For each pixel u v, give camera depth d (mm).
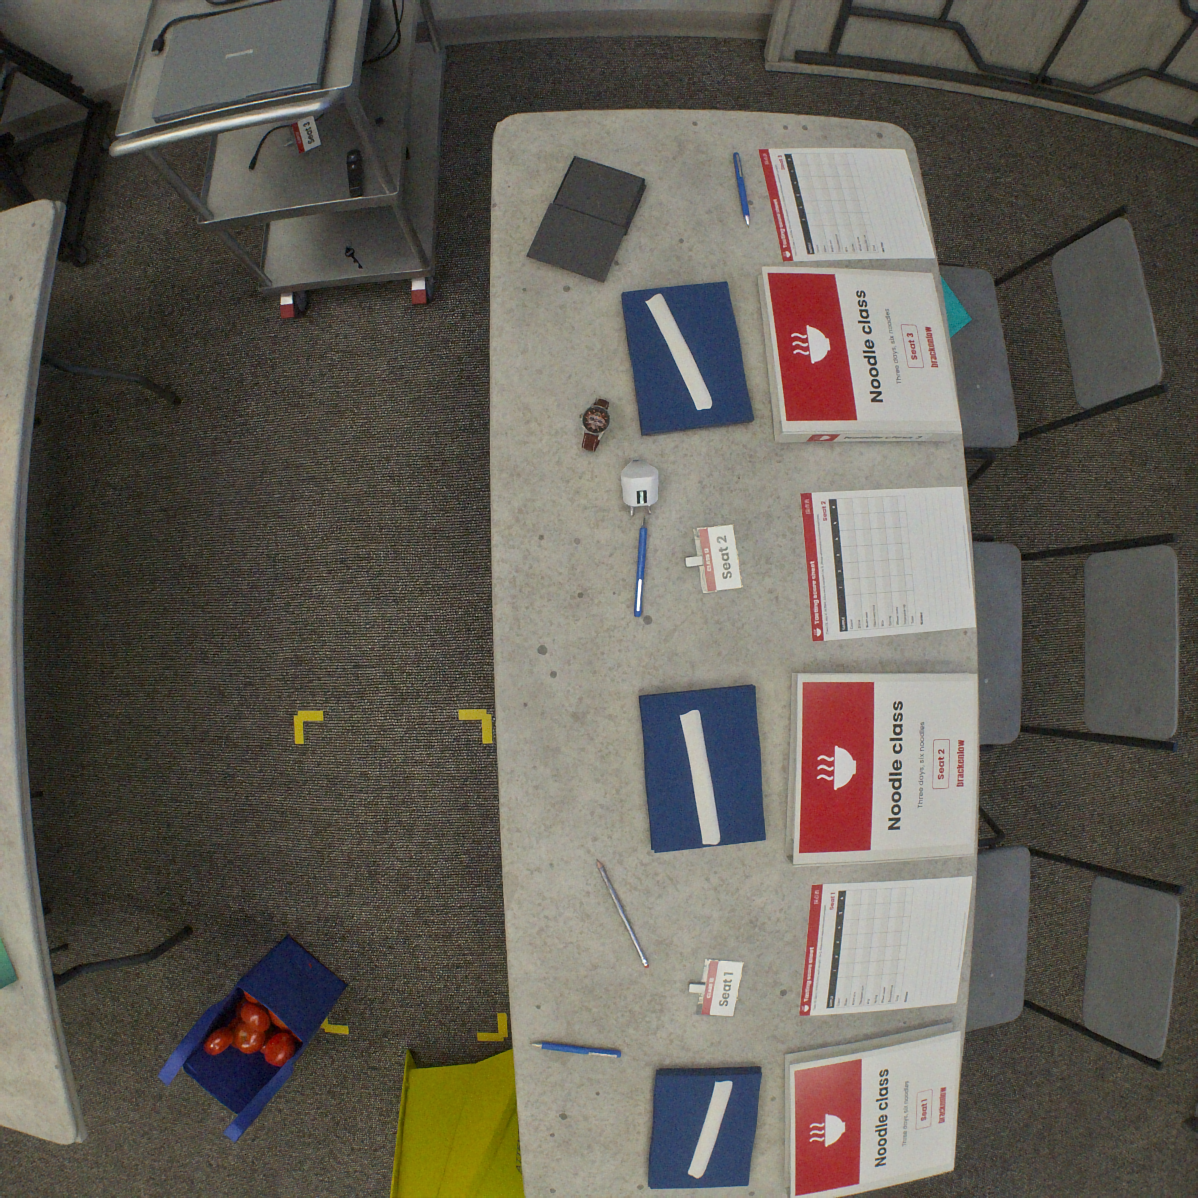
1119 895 1122
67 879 1776
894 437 1065
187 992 1758
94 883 1775
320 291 1868
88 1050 1743
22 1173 1709
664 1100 1008
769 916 1049
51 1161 1715
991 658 1359
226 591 1822
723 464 1088
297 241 1692
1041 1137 1720
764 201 1114
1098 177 1892
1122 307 1108
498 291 1105
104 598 1822
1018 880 1333
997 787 1787
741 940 1047
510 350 1099
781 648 1072
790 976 1043
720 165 1118
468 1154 1260
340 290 1868
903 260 1108
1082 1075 1731
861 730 1027
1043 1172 1711
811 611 1075
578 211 1090
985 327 1399
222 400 1852
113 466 1843
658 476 1087
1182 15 1428
